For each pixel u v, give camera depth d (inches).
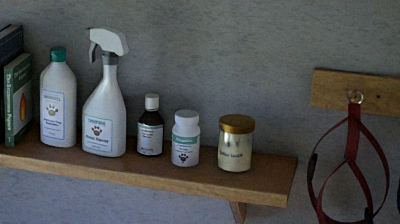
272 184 67.83
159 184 68.43
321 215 71.34
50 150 73.03
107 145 71.57
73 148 73.53
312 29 69.32
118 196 78.76
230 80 72.50
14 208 82.26
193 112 70.43
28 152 72.54
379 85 68.42
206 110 73.90
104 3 73.56
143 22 73.10
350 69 69.44
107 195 79.05
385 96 68.54
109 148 71.61
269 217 75.24
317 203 70.50
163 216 78.09
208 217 76.88
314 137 71.96
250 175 69.28
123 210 79.05
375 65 68.79
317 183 73.09
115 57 69.94
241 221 73.95
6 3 76.10
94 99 71.15
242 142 68.82
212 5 71.01
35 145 73.94
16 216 82.47
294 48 70.19
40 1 75.15
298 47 70.07
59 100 72.24
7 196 82.08
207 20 71.51
